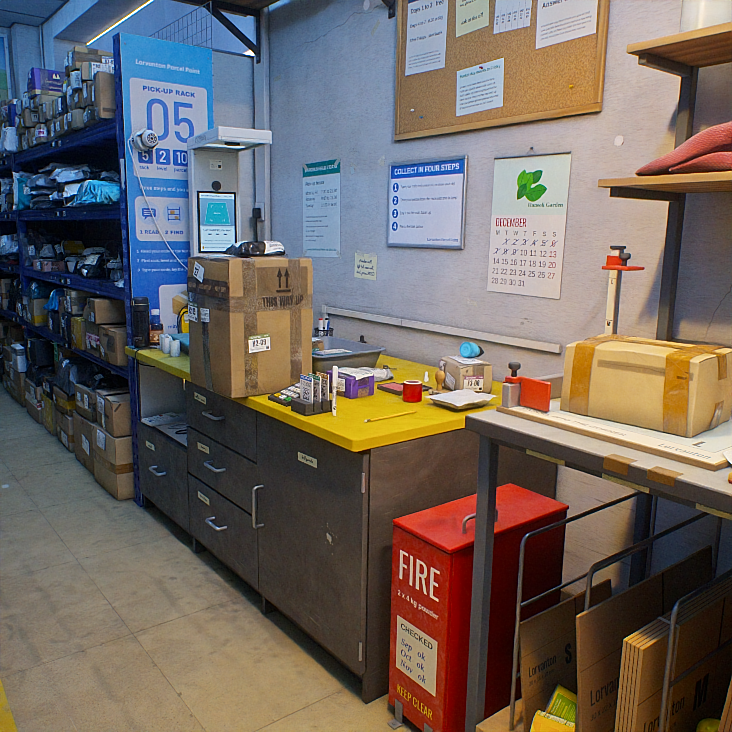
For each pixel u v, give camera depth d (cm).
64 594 234.8
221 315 200.9
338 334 309.8
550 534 177.0
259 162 343.8
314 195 313.5
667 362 126.0
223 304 199.5
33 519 294.7
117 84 280.6
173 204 297.4
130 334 297.7
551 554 178.7
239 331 200.3
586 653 132.7
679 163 146.1
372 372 228.0
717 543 166.1
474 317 242.7
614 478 120.7
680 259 181.9
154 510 306.3
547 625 156.9
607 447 122.8
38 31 643.4
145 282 295.3
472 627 152.9
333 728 173.4
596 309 203.5
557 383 153.6
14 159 440.5
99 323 319.1
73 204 337.9
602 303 201.7
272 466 206.1
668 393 125.9
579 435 129.9
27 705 179.9
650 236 187.8
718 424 132.6
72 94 325.2
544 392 140.6
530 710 153.4
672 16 177.1
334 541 183.1
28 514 299.8
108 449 317.4
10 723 173.1
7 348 515.2
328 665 198.6
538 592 177.9
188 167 289.3
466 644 163.0
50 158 433.4
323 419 183.0
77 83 313.8
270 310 205.3
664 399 126.5
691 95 169.0
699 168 141.2
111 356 308.9
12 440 403.6
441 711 162.0
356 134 284.9
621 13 187.9
